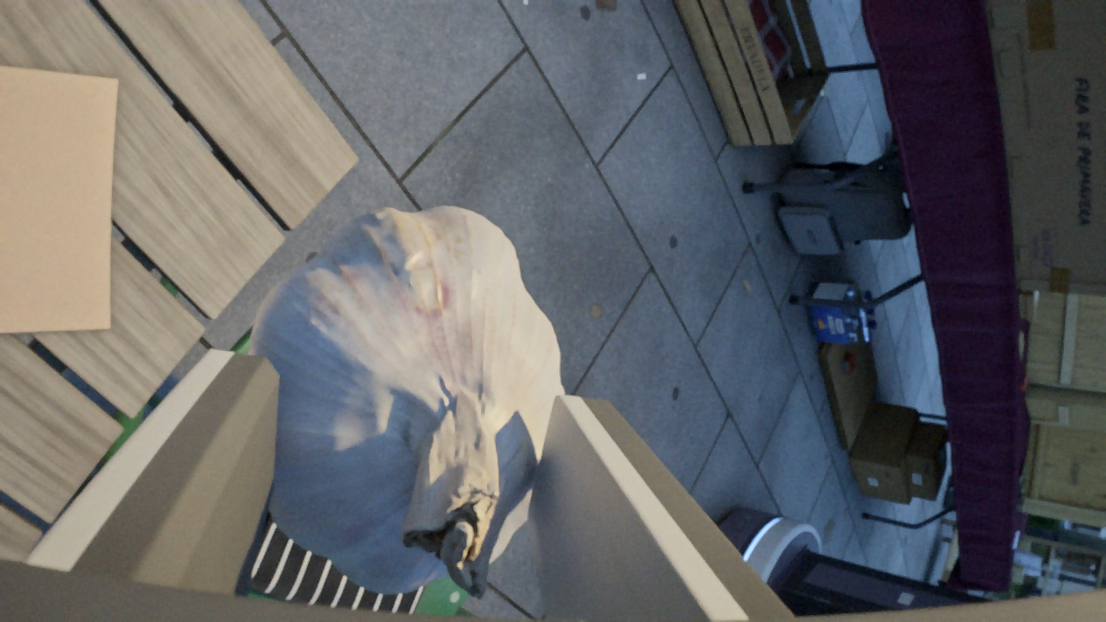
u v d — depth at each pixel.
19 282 0.269
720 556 0.054
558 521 0.083
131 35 0.295
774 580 1.799
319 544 0.093
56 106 0.272
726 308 1.917
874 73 2.731
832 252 2.050
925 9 1.148
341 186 1.040
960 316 1.693
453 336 0.093
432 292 0.093
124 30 0.292
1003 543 2.418
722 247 1.872
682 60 1.666
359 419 0.087
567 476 0.082
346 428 0.087
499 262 0.103
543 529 0.088
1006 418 1.897
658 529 0.058
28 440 0.278
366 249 0.095
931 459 2.615
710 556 0.054
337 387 0.087
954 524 4.605
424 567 0.098
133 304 0.312
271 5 0.918
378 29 1.053
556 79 1.353
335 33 0.999
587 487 0.074
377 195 1.089
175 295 0.643
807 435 2.455
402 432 0.090
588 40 1.411
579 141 1.419
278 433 0.088
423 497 0.068
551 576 0.082
